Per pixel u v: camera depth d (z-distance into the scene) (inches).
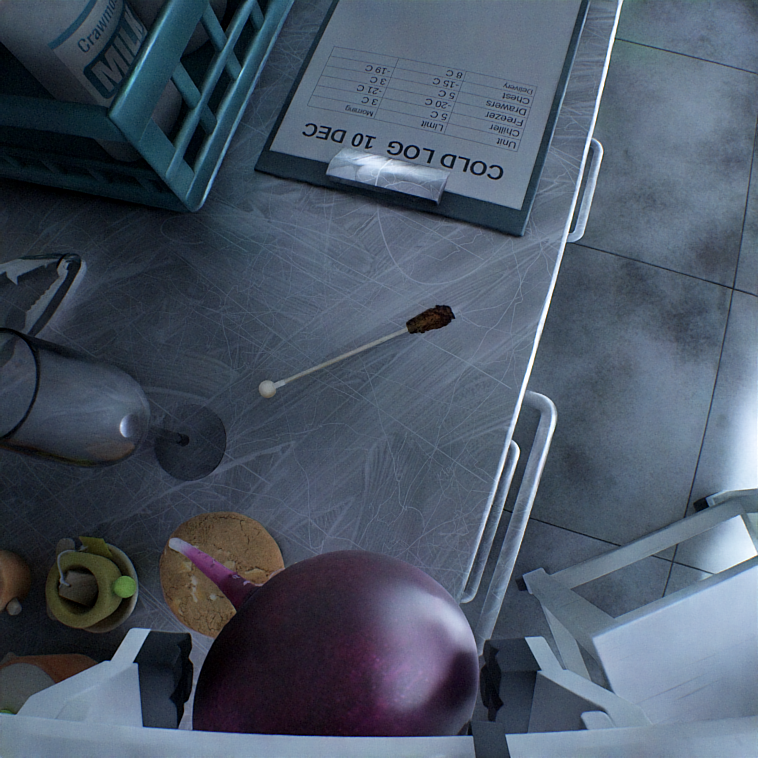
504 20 19.45
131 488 18.00
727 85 53.20
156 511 17.72
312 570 5.94
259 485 17.43
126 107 14.25
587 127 18.33
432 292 17.91
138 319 19.22
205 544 16.41
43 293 20.04
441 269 18.03
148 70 14.57
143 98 14.75
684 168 52.04
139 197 19.02
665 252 50.64
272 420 17.79
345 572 5.82
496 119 18.63
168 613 16.99
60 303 19.45
